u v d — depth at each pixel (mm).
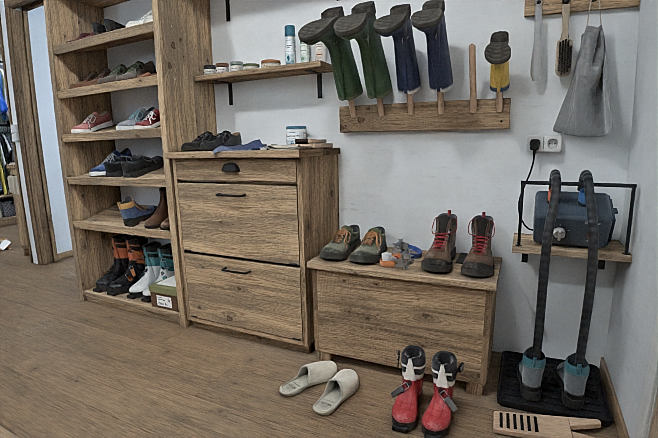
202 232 1963
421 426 1330
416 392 1413
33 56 3161
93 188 2531
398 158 1862
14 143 3182
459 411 1428
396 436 1314
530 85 1578
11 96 3104
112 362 1794
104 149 2582
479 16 1609
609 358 1542
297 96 2023
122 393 1563
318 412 1423
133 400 1520
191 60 2056
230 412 1452
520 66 1580
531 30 1539
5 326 2153
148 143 2523
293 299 1803
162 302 2213
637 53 1398
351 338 1701
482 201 1739
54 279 2947
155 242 2529
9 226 5044
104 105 2557
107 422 1391
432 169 1806
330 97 1949
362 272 1598
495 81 1529
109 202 2642
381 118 1816
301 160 1666
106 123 2462
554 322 1699
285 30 1889
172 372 1715
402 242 1812
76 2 2325
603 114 1435
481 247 1519
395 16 1445
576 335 1669
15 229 4842
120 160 2335
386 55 1799
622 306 1424
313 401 1511
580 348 1358
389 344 1630
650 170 1206
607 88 1373
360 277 1630
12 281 2906
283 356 1840
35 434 1317
